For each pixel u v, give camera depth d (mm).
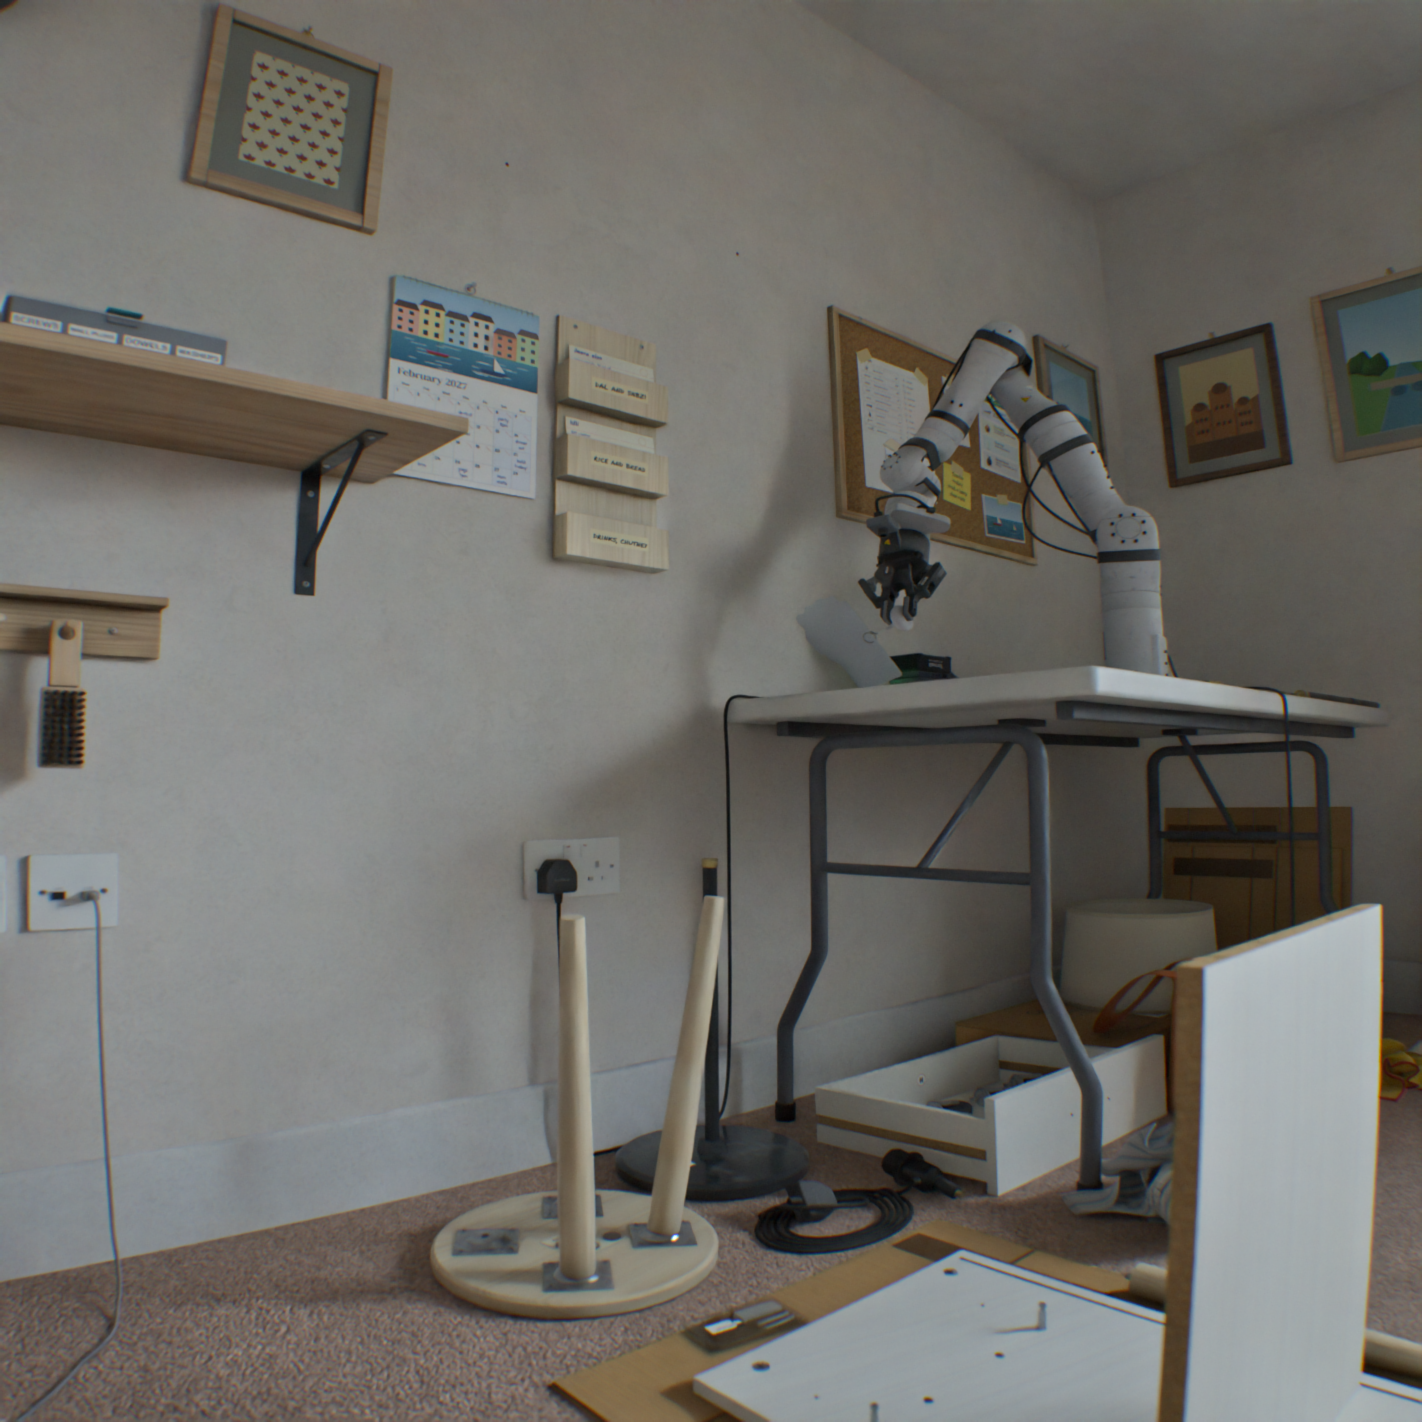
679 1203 1065
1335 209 2180
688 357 1645
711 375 1675
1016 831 2125
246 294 1190
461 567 1357
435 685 1321
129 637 1070
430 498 1335
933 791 1954
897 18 1960
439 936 1294
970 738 1328
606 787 1477
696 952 1103
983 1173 1218
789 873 1694
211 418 1028
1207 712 1451
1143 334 2554
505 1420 741
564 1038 943
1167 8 1880
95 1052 1022
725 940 1596
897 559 1564
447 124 1385
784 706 1496
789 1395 749
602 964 1447
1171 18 1909
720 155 1737
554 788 1422
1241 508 2356
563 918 942
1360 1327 692
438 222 1368
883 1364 791
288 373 1221
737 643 1661
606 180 1566
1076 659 2336
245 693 1164
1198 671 2424
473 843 1336
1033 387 1735
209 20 1167
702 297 1677
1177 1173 517
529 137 1476
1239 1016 546
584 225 1531
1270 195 2296
